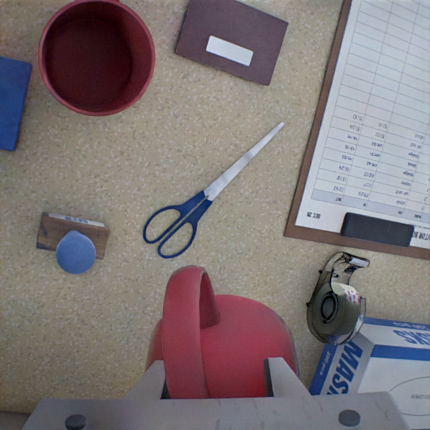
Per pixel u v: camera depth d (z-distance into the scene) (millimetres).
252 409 138
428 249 584
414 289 597
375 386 508
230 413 137
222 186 480
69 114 422
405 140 532
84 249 381
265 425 130
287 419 132
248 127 476
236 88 463
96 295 471
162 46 432
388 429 124
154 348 241
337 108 496
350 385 514
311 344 567
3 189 420
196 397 170
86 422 133
